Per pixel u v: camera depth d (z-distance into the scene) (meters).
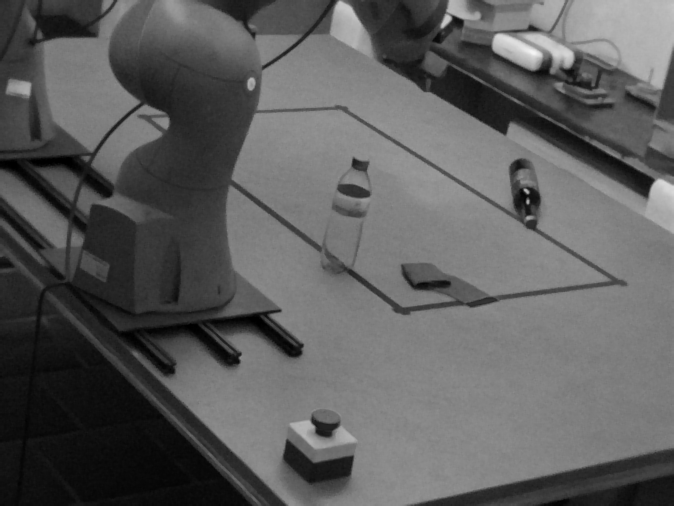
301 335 2.627
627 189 3.589
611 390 2.639
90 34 6.396
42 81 3.091
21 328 4.090
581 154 3.732
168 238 2.535
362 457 2.310
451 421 2.452
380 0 2.910
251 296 2.663
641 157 3.510
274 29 5.388
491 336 2.746
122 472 3.567
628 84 4.010
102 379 3.925
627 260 3.163
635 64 4.084
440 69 3.098
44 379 3.879
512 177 3.333
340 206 2.817
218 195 2.557
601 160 3.717
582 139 3.834
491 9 4.172
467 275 2.963
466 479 2.304
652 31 4.028
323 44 4.146
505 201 3.343
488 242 3.125
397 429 2.401
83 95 3.488
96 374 3.942
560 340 2.778
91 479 3.520
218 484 3.589
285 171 3.283
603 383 2.657
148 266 2.527
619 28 4.118
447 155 3.539
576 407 2.563
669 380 2.709
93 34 6.403
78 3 6.513
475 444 2.400
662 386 2.684
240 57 2.452
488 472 2.333
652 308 2.971
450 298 2.858
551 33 4.320
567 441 2.457
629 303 2.974
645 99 3.879
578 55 4.017
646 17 4.040
